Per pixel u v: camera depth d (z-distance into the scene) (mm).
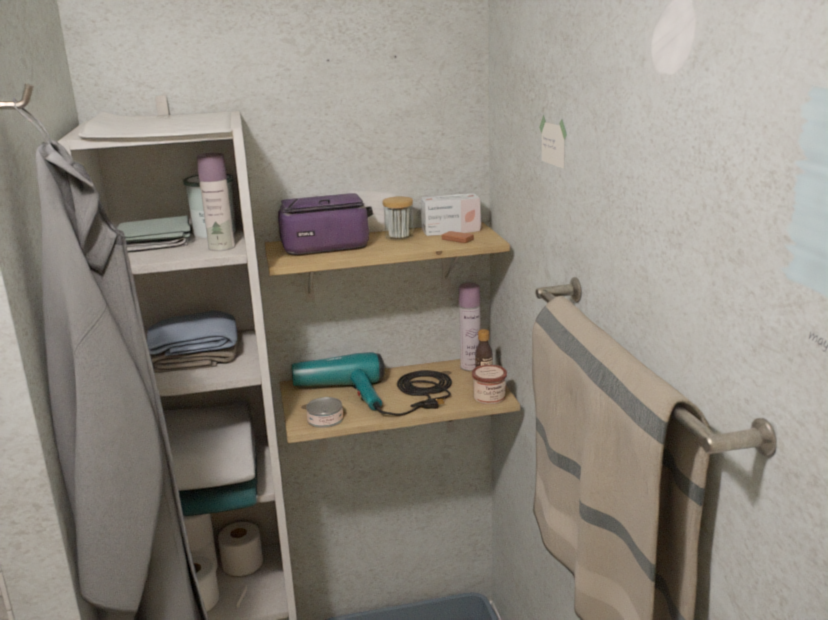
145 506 1340
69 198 1222
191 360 1828
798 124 903
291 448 2204
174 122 1711
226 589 2089
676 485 1195
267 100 1888
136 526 1332
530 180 1770
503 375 1949
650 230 1264
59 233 1210
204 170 1659
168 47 1806
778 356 984
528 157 1767
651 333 1299
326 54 1882
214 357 1840
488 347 2041
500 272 2062
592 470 1284
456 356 2216
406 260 1857
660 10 1163
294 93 1896
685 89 1121
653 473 1132
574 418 1399
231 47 1833
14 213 1237
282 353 2106
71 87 1779
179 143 1859
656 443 1113
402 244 1927
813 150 883
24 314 1230
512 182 1891
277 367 2116
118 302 1301
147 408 1336
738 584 1129
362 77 1916
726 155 1044
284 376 2129
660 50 1174
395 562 2402
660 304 1259
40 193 1200
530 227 1804
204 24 1806
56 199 1203
